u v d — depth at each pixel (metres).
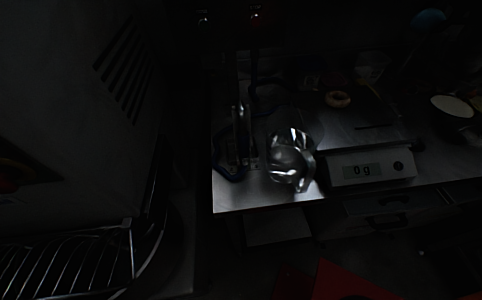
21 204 0.361
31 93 0.252
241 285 1.140
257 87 0.918
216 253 1.251
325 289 0.562
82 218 0.445
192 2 0.401
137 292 0.595
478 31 0.541
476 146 0.654
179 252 0.764
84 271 0.770
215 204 0.549
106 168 0.381
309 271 1.176
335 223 0.876
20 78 0.240
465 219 1.322
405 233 1.299
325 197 0.553
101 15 0.426
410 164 0.550
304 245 1.267
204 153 1.418
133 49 0.555
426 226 1.311
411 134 0.568
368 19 0.837
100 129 0.378
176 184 0.983
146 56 0.643
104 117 0.394
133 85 0.528
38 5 0.274
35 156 0.270
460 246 0.991
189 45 0.465
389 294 0.551
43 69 0.273
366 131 0.581
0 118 0.221
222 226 1.359
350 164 0.543
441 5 0.709
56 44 0.300
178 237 0.749
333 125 0.601
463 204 0.819
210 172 1.619
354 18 0.826
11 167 0.271
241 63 0.896
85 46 0.365
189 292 0.761
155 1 0.693
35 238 0.405
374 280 1.139
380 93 0.857
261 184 0.585
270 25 0.454
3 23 0.223
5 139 0.240
